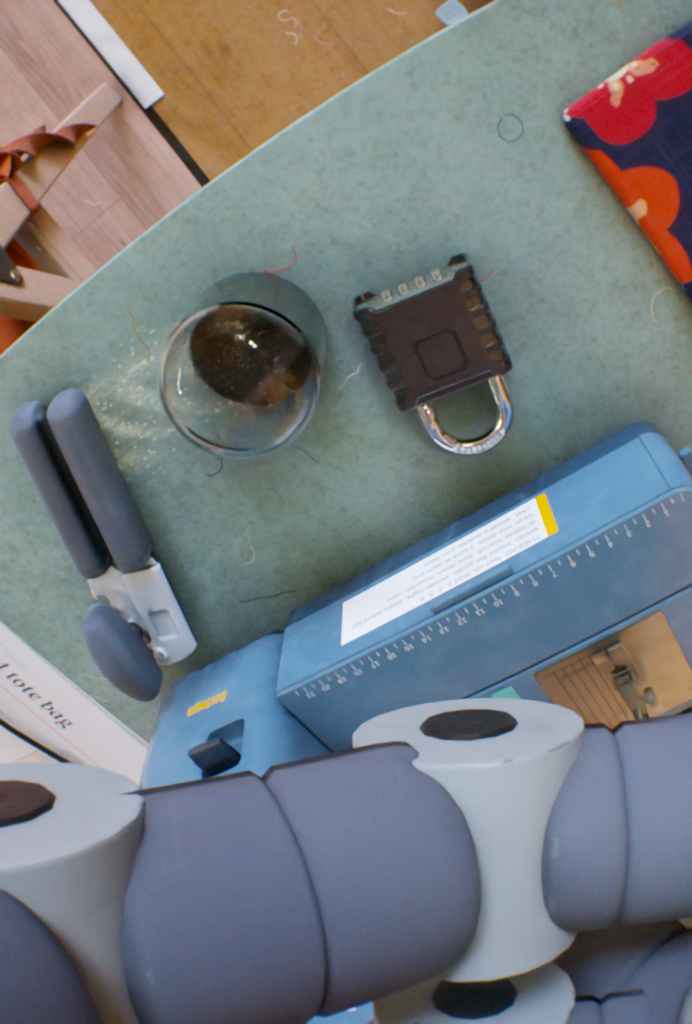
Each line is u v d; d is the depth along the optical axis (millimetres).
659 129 325
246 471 444
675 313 384
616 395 411
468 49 320
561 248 371
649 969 69
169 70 954
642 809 60
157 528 466
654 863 59
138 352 408
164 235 374
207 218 369
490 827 60
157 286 388
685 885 59
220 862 51
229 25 920
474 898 57
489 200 360
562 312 388
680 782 60
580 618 380
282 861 52
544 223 364
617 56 316
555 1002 68
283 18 915
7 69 942
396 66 327
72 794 54
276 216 368
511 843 61
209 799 55
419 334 367
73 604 499
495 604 377
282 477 445
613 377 406
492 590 373
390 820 57
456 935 56
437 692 408
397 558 444
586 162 346
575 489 390
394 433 429
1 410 427
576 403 415
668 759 62
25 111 979
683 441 423
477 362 374
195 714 456
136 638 463
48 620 508
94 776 59
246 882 50
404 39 927
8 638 517
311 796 57
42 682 538
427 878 55
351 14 910
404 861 55
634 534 353
